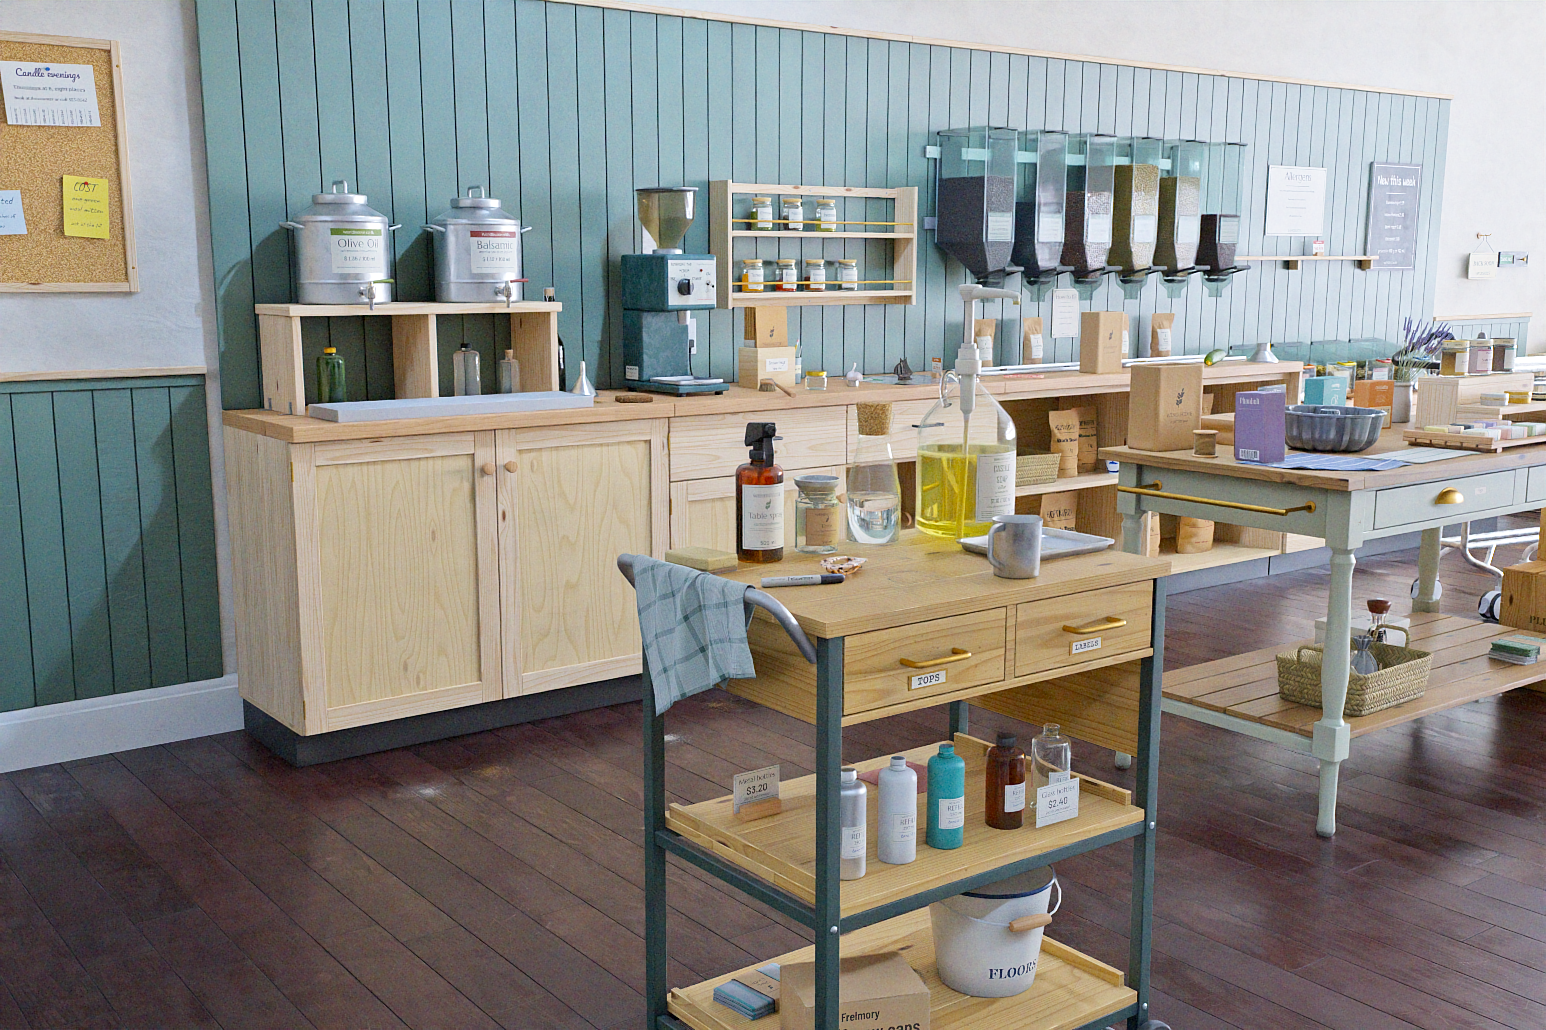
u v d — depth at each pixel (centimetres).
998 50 571.9
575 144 473.9
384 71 434.9
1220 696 388.9
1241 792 387.0
